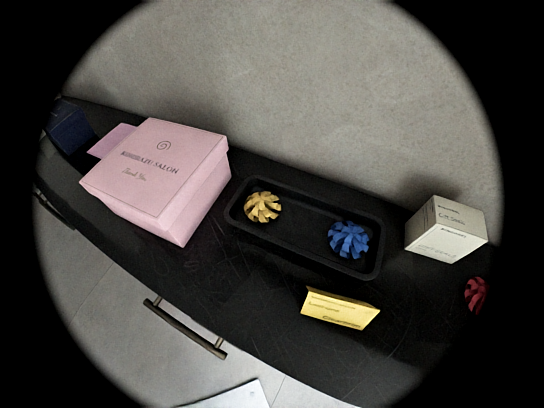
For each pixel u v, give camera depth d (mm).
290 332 257
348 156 356
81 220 352
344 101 287
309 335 254
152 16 304
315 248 318
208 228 343
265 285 291
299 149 396
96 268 1192
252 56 297
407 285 285
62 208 368
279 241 301
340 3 198
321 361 237
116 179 281
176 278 296
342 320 253
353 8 196
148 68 408
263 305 276
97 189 271
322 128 339
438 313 259
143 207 253
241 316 268
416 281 287
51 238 1300
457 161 265
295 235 331
